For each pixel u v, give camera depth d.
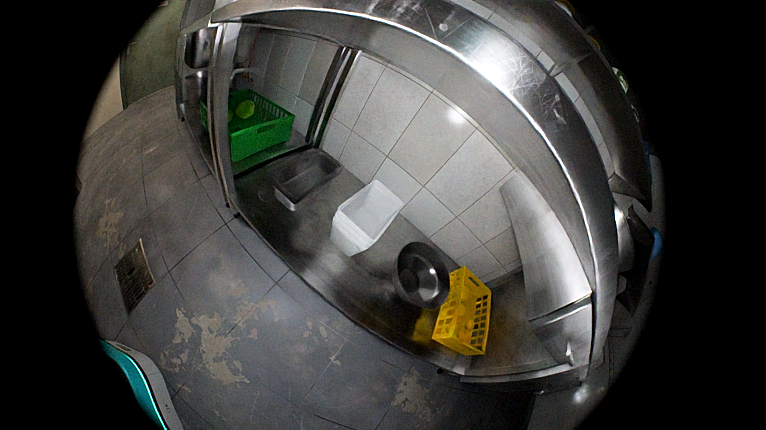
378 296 0.630
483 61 0.056
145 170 0.409
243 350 0.406
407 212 1.009
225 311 0.458
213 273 0.510
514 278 0.783
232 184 0.544
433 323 0.655
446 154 0.713
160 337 0.184
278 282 0.653
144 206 0.363
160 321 0.226
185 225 0.516
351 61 0.570
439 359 0.548
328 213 0.753
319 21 0.108
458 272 0.830
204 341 0.328
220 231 0.621
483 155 0.623
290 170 0.670
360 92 0.723
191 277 0.434
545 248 0.236
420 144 0.750
